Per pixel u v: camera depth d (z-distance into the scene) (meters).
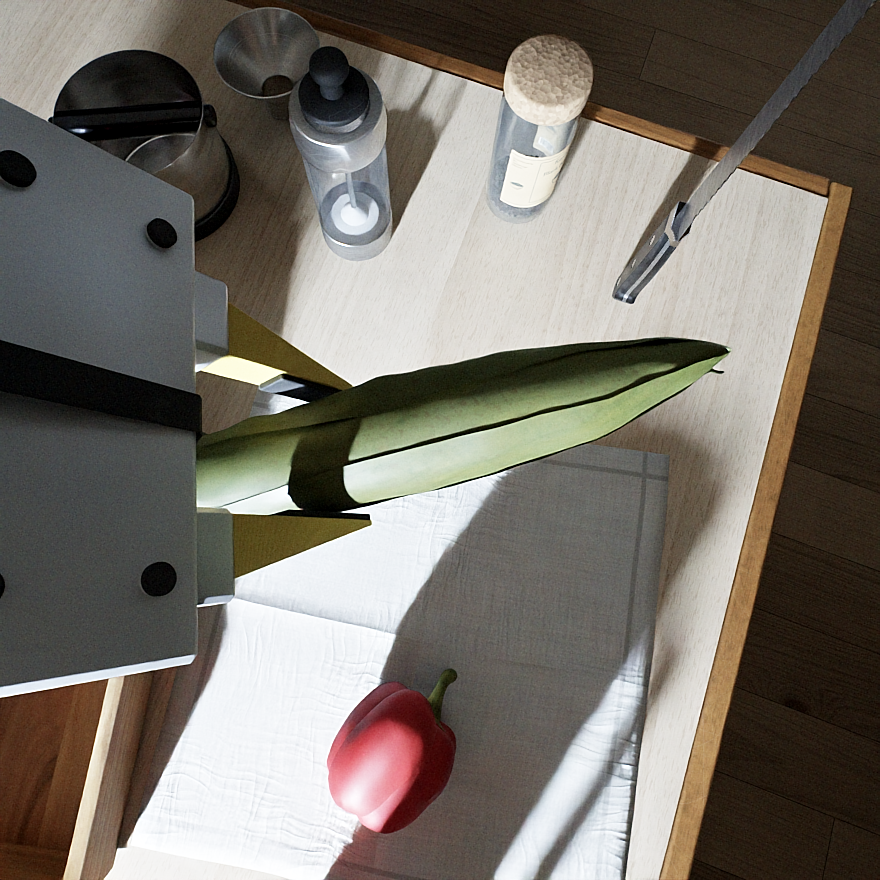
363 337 0.480
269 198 0.505
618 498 0.454
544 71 0.375
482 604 0.437
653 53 1.432
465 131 0.521
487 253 0.496
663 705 0.424
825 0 1.469
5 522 0.087
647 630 0.434
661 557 0.445
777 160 1.374
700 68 1.424
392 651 0.429
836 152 1.379
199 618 0.433
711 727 0.422
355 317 0.483
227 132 0.518
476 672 0.427
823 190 0.512
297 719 0.419
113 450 0.103
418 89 0.529
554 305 0.487
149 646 0.100
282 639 0.430
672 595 0.440
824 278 0.495
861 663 1.144
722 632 0.436
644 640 0.433
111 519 0.100
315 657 0.428
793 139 1.386
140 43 0.536
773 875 1.067
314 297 0.487
